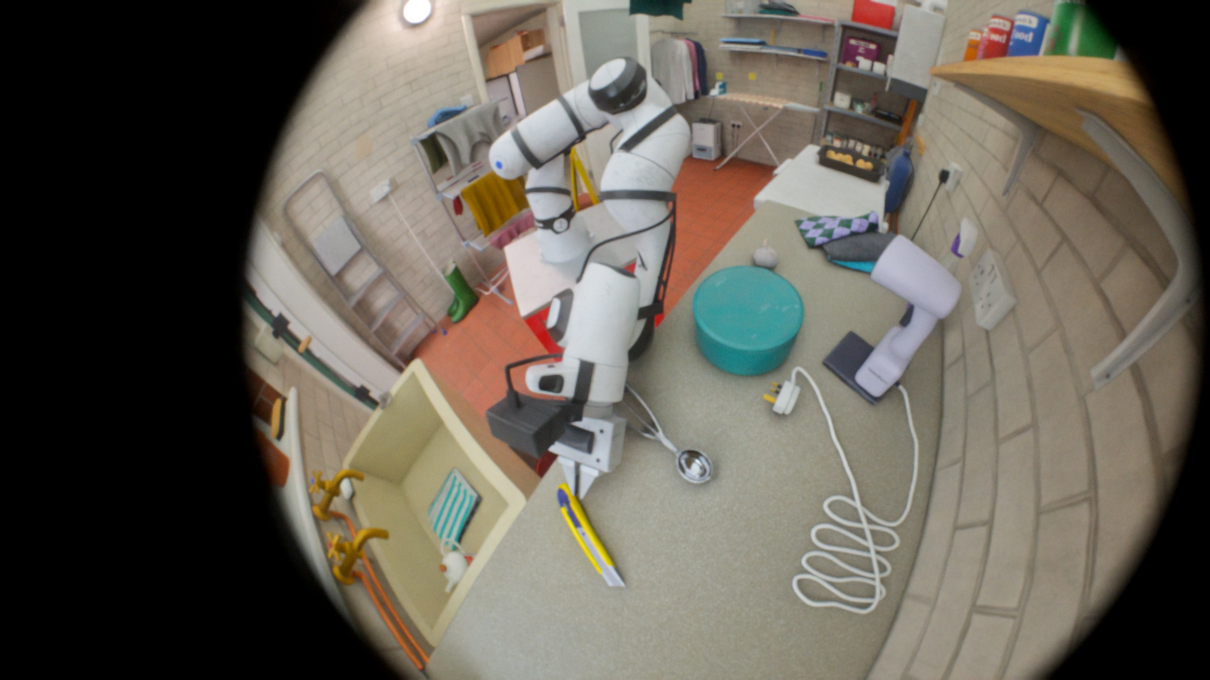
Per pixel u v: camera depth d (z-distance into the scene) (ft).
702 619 0.868
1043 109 0.430
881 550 1.036
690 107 10.309
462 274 5.685
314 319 1.905
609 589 0.922
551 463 3.378
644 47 6.308
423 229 4.257
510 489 1.304
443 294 5.310
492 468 1.361
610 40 5.579
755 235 2.549
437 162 3.820
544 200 1.983
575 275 2.325
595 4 4.455
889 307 2.061
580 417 1.037
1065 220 0.739
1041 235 0.933
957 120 2.486
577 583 0.916
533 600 0.810
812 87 7.847
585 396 1.021
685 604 0.912
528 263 2.433
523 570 0.899
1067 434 0.524
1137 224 0.307
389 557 0.753
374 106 1.955
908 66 4.316
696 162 10.776
